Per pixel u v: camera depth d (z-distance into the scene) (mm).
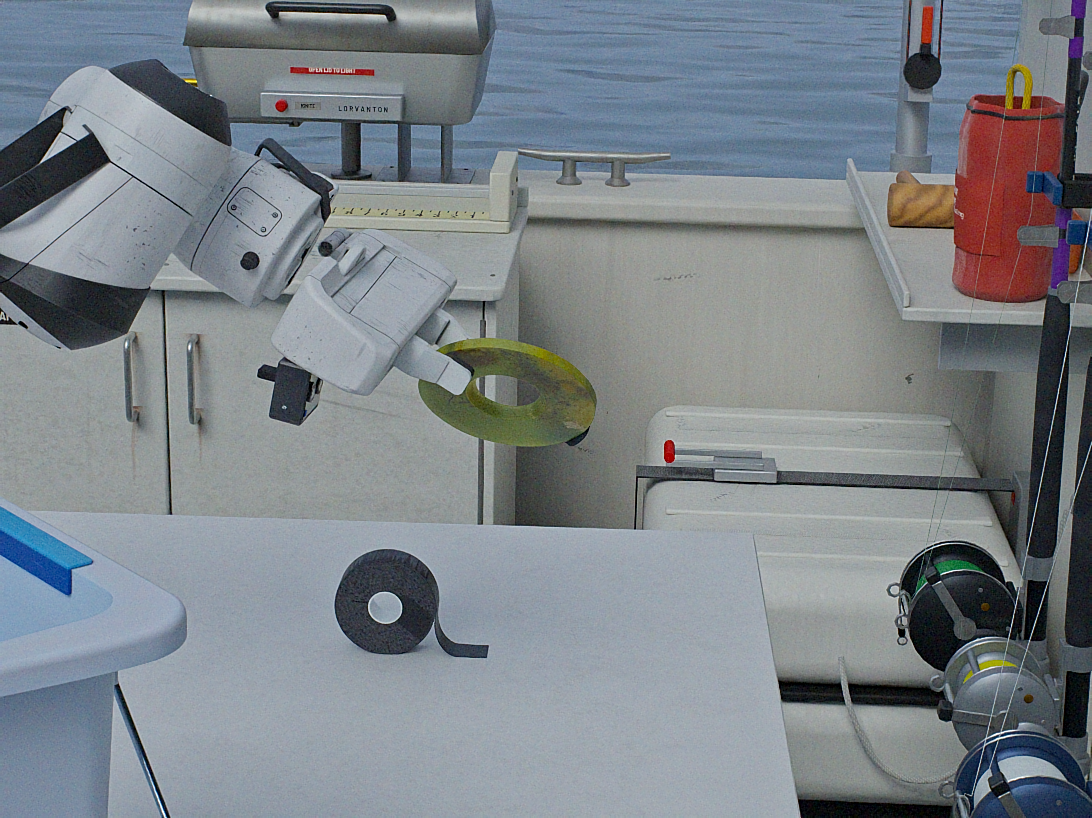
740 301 3513
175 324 2865
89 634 971
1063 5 3011
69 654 955
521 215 3210
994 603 2447
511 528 2071
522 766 1596
